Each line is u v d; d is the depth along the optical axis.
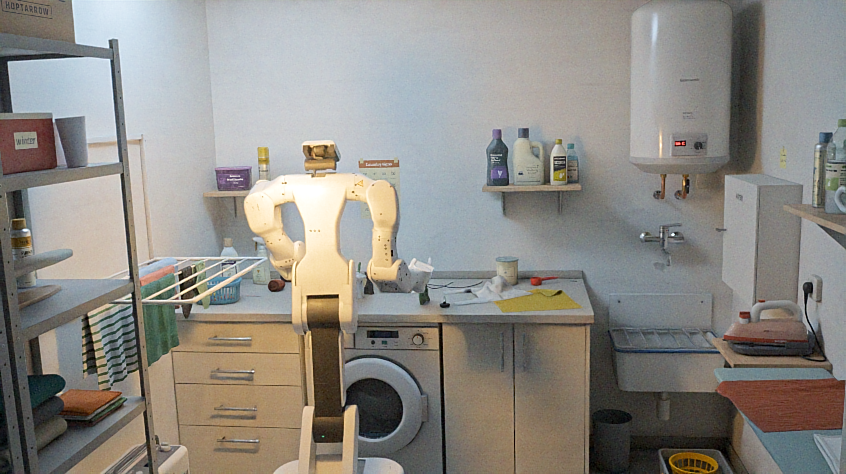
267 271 3.854
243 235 3.991
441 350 3.354
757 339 2.596
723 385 2.333
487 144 3.747
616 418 3.747
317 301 2.702
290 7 3.765
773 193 2.757
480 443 3.291
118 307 2.753
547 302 3.324
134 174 3.114
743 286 2.948
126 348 2.801
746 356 2.586
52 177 1.902
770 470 3.130
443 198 3.820
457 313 3.193
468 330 3.215
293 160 3.890
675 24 3.127
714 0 3.139
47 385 2.032
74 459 1.979
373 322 3.285
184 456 2.842
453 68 3.709
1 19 1.822
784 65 2.920
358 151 3.838
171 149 3.444
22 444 1.785
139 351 2.365
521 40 3.645
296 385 3.360
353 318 2.681
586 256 3.773
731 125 3.581
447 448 3.315
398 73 3.748
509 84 3.686
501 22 3.644
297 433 3.397
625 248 3.741
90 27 2.798
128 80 3.070
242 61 3.841
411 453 3.362
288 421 3.394
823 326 2.557
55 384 2.057
